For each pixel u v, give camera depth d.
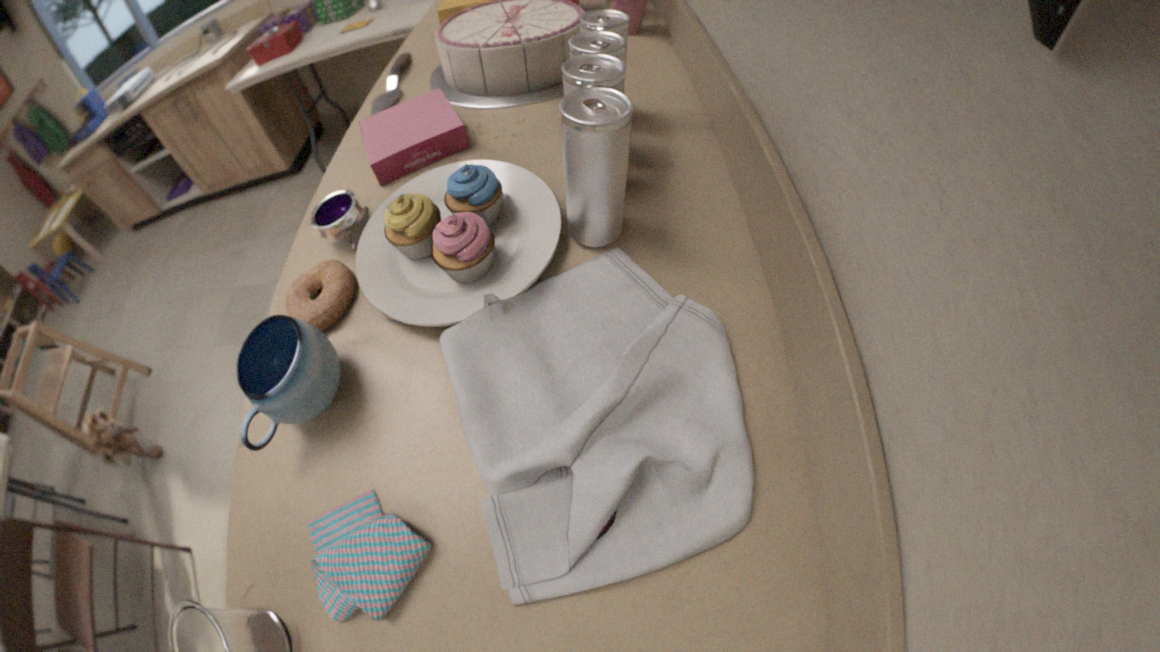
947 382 0.187
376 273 0.390
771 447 0.335
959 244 0.170
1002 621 0.115
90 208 1.745
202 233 1.659
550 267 0.412
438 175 0.448
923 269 0.203
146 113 1.048
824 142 0.293
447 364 0.347
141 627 0.766
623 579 0.278
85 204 1.681
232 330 1.384
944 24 0.132
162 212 1.725
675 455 0.318
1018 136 0.113
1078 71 0.066
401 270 0.404
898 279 0.229
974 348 0.165
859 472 0.251
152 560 0.800
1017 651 0.097
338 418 0.340
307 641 0.248
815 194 0.322
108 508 0.964
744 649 0.261
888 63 0.191
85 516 0.912
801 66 0.298
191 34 1.102
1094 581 0.069
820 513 0.300
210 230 1.664
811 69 0.284
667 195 0.459
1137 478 0.061
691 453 0.316
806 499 0.315
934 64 0.152
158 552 0.937
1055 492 0.104
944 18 0.130
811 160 0.319
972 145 0.145
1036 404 0.122
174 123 1.187
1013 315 0.136
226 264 1.547
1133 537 0.056
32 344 0.598
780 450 0.334
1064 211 0.097
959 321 0.176
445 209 0.441
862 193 0.255
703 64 0.511
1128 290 0.069
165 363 1.305
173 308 1.439
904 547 0.211
